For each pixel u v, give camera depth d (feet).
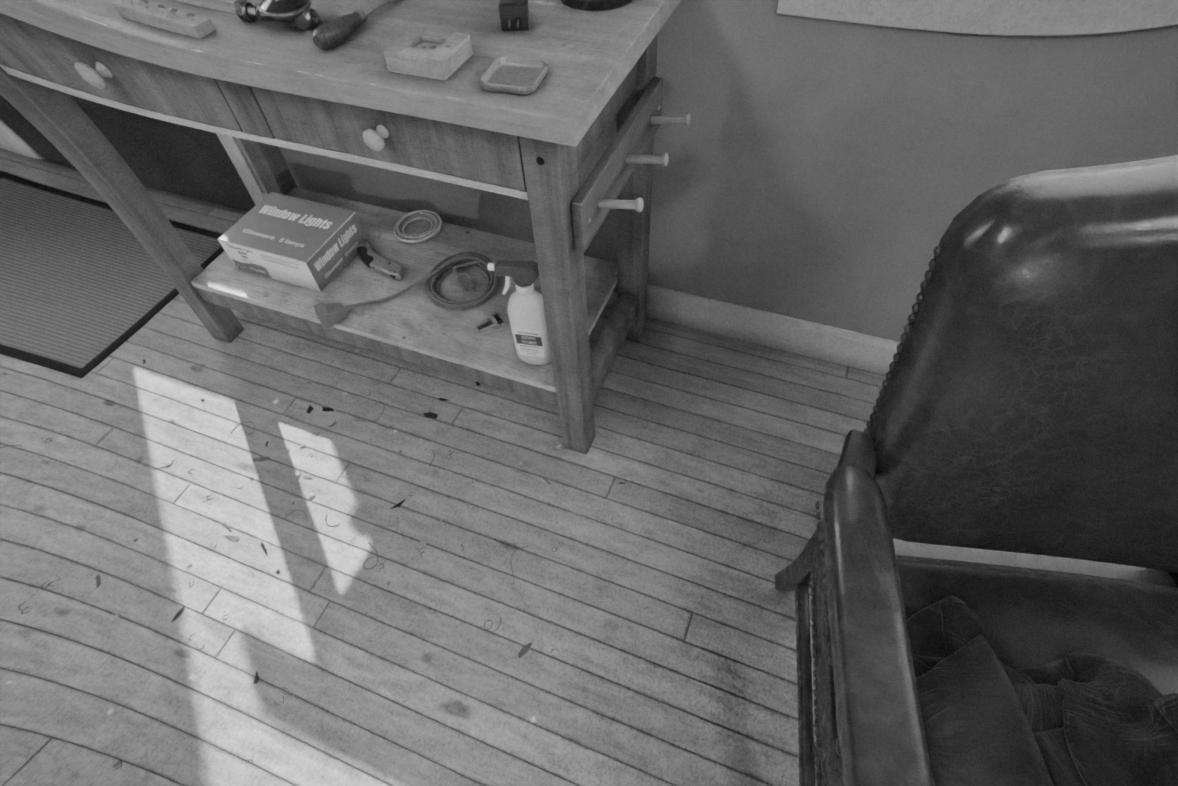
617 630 4.067
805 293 4.925
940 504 2.350
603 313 5.793
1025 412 1.999
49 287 6.218
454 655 4.011
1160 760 2.073
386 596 4.257
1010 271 1.741
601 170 3.244
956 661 2.288
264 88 3.038
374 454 4.945
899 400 2.193
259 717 3.832
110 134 6.691
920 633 2.516
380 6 3.209
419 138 3.067
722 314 5.379
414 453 4.936
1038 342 1.838
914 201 4.051
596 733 3.717
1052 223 1.665
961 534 2.463
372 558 4.424
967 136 3.642
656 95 3.755
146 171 6.965
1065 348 1.828
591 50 2.912
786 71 3.735
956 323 1.892
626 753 3.649
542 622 4.114
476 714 3.801
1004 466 2.157
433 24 3.140
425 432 5.054
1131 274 1.686
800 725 3.236
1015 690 2.209
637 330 5.424
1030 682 2.317
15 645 4.185
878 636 1.882
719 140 4.221
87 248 6.573
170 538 4.570
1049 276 1.722
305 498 4.731
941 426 2.127
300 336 5.741
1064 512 2.256
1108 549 2.408
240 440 5.070
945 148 3.735
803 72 3.704
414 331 4.733
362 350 5.612
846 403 5.083
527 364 4.501
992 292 1.788
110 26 3.142
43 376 5.552
